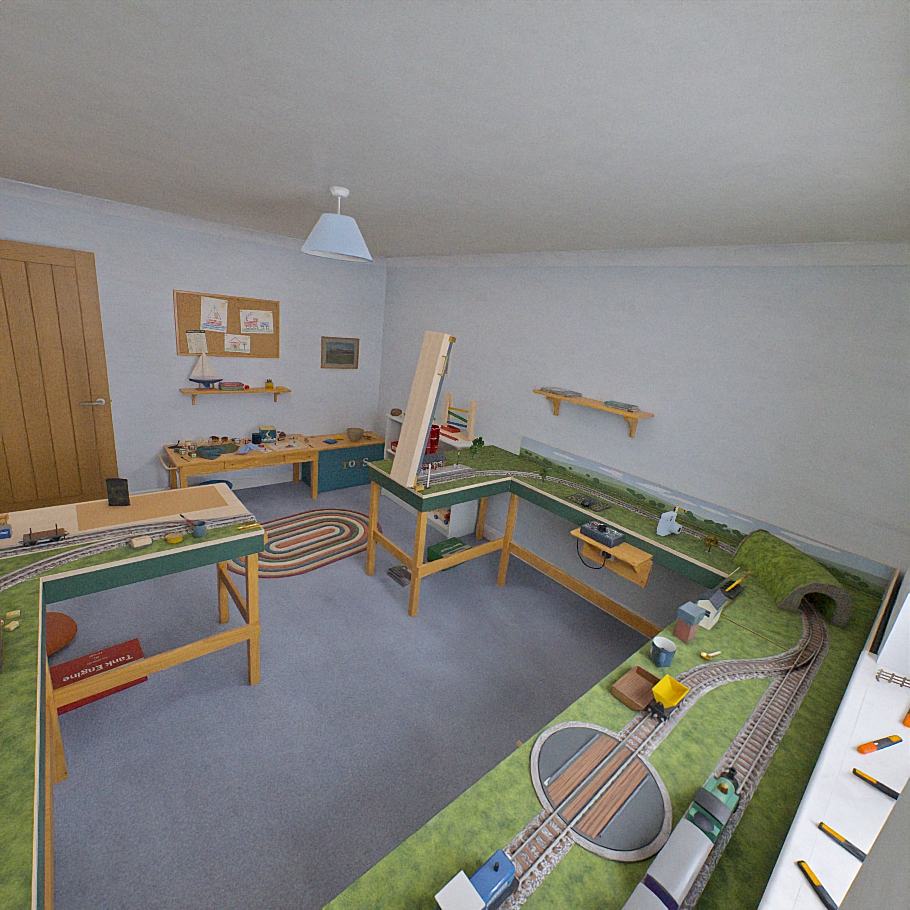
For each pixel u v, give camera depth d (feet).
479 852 2.871
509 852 2.880
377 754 6.338
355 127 4.327
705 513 8.300
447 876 2.728
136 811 5.319
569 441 10.518
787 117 3.213
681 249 7.993
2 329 9.533
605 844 2.986
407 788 5.934
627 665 4.658
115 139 5.613
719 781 3.241
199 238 11.728
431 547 11.332
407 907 2.565
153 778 5.693
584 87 3.136
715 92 3.006
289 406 14.611
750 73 2.755
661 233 7.130
